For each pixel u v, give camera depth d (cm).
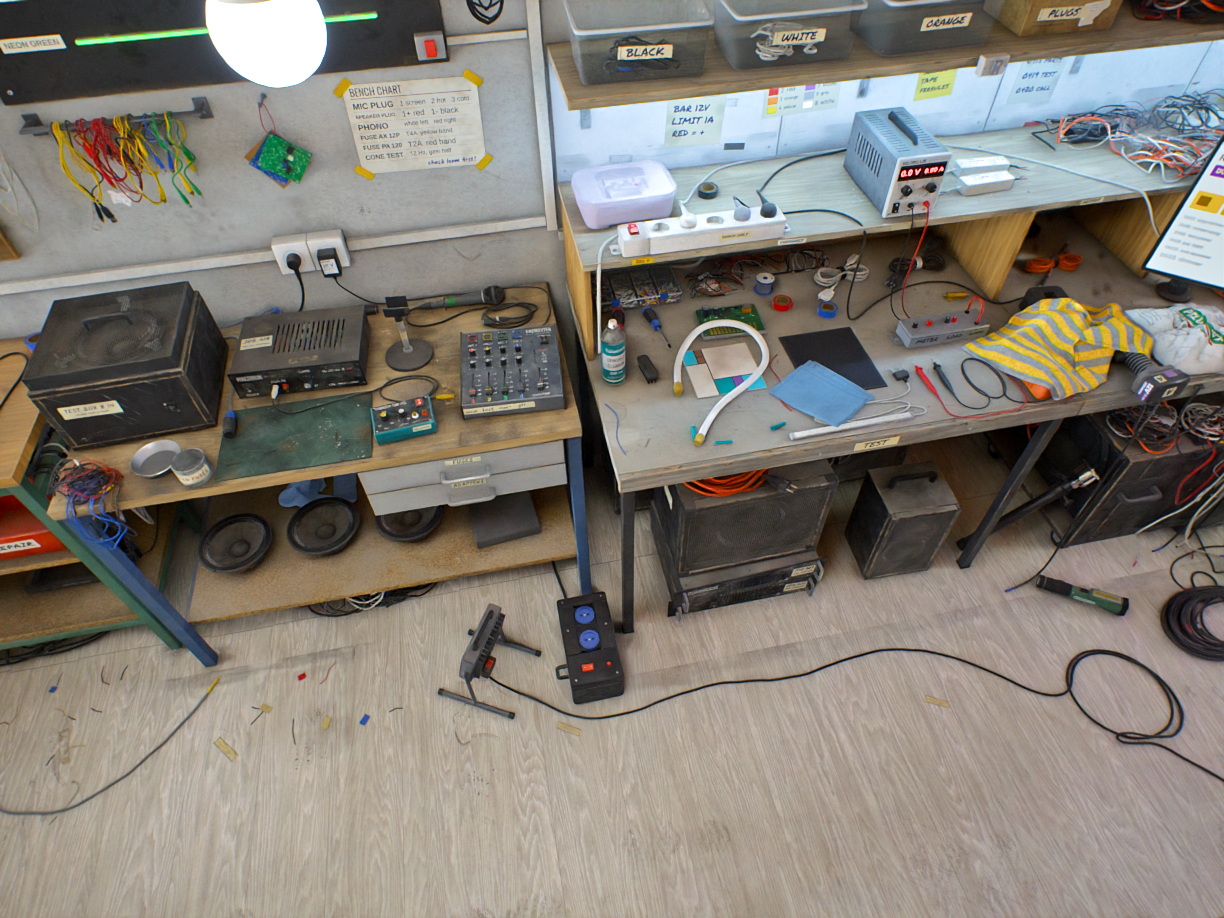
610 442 173.9
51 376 159.4
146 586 192.4
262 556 224.7
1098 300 205.0
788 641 227.0
